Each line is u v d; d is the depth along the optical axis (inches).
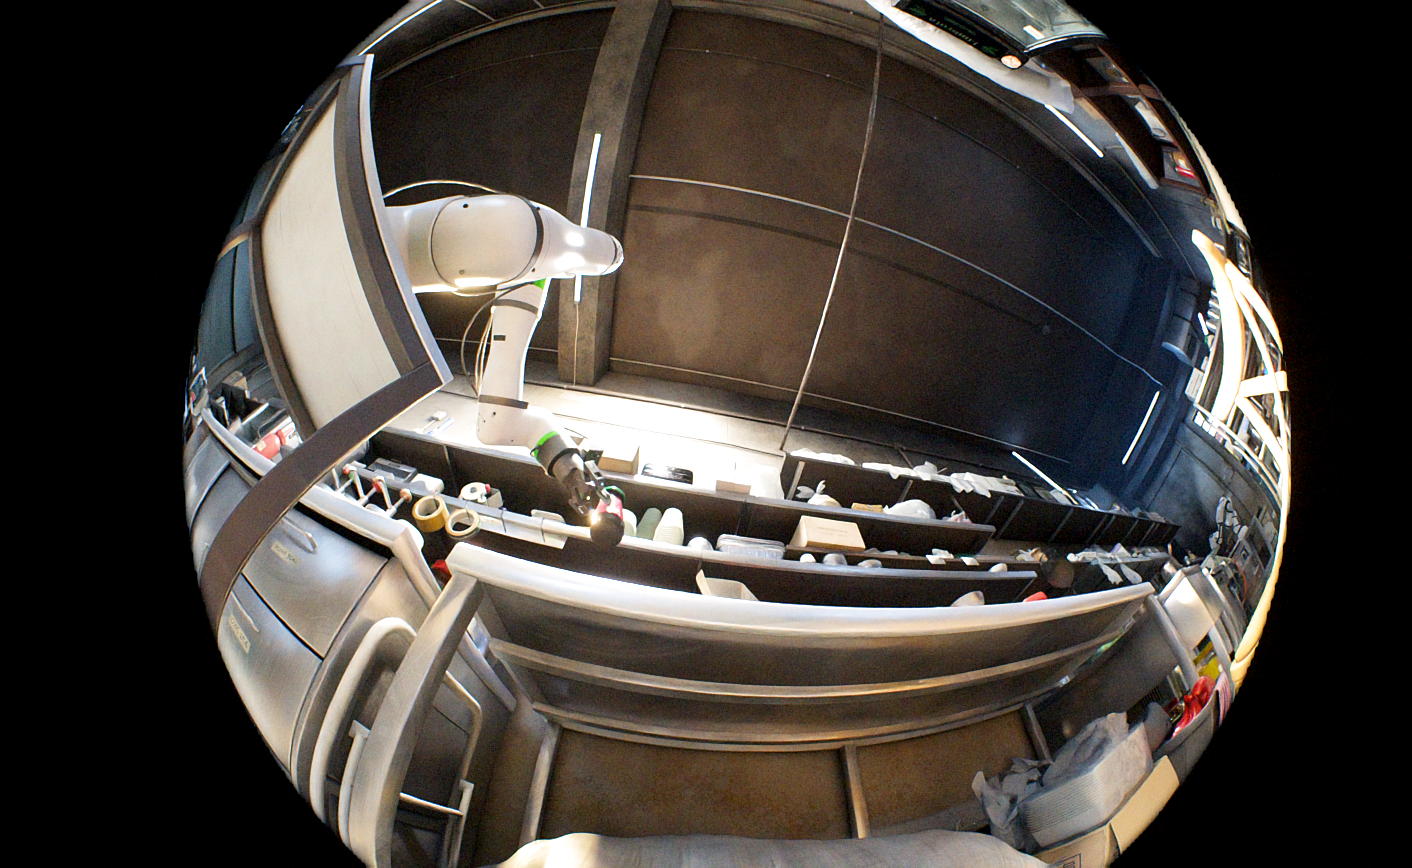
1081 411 120.00
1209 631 10.87
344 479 43.61
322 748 3.84
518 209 12.63
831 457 64.83
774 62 62.53
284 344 7.93
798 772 28.72
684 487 45.20
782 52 60.81
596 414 86.08
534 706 22.93
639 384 107.55
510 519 33.44
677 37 57.27
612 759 26.67
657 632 18.42
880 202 85.22
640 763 27.05
